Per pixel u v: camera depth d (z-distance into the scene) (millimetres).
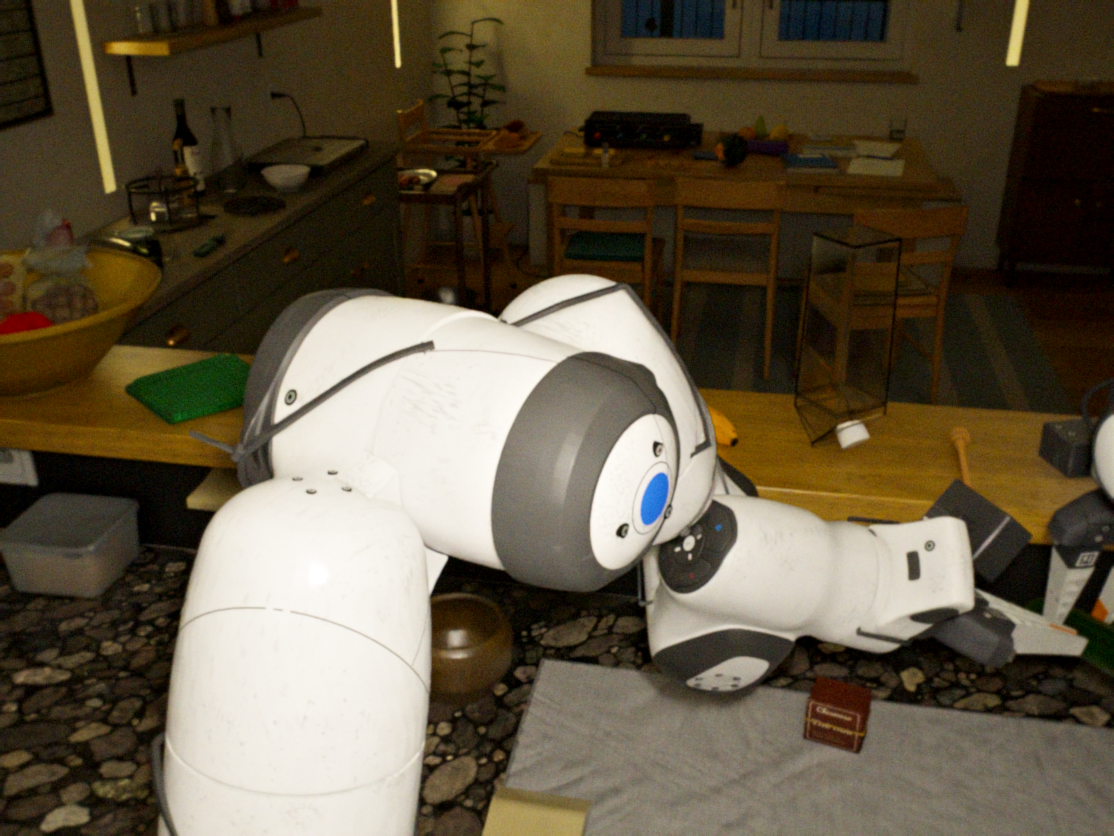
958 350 4678
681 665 800
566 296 564
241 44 3775
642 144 4816
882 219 3705
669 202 4505
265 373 511
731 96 5600
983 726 1258
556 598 1491
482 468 447
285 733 423
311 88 4362
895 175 4352
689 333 4871
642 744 1234
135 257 1569
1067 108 4995
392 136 5317
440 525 469
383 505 456
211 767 431
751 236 5489
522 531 442
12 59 2621
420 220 5840
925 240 5335
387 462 470
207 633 428
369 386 477
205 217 3049
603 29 5705
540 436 436
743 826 1125
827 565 747
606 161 4477
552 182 4145
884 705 1290
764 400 1421
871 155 4645
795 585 737
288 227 3236
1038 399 4224
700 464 625
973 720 1267
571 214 5618
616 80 5675
